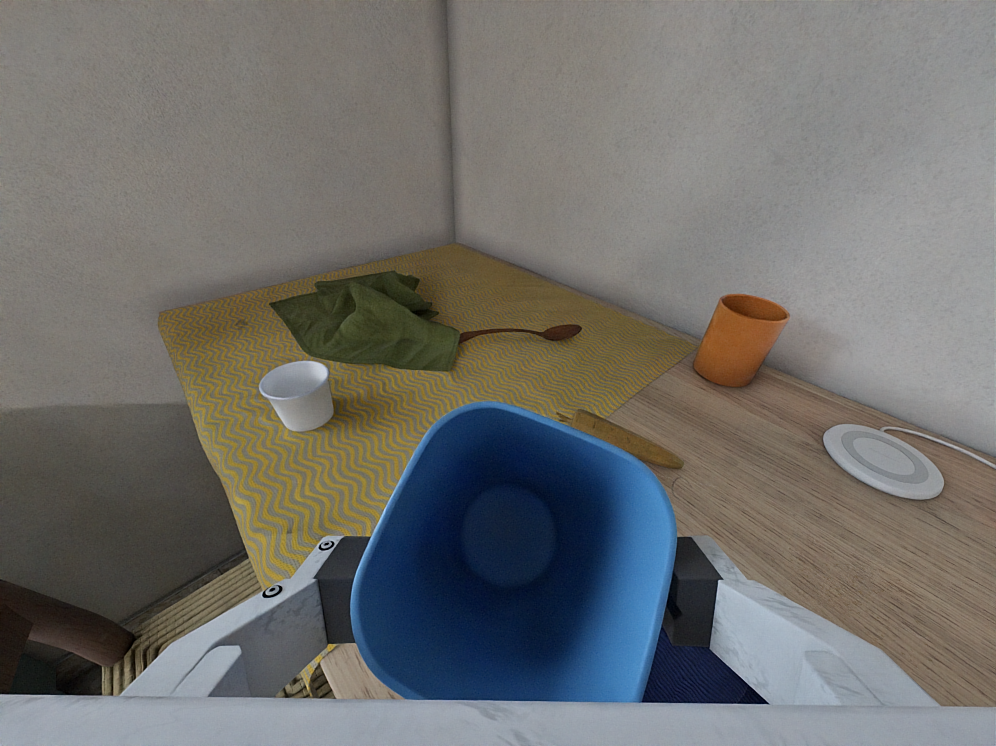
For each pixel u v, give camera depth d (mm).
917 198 381
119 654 466
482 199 835
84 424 614
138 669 460
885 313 432
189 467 765
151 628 499
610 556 107
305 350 512
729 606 75
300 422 381
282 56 573
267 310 603
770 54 415
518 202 763
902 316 423
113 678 455
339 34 608
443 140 817
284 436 385
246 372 469
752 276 514
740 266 520
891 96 367
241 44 536
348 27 612
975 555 311
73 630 415
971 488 368
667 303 619
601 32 528
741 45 429
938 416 435
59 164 474
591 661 90
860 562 302
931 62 342
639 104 530
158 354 639
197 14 495
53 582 690
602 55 539
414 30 680
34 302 514
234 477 342
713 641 80
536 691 88
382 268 770
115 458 667
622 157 577
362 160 721
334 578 80
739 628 74
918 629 264
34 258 496
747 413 447
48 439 591
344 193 726
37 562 658
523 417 91
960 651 254
